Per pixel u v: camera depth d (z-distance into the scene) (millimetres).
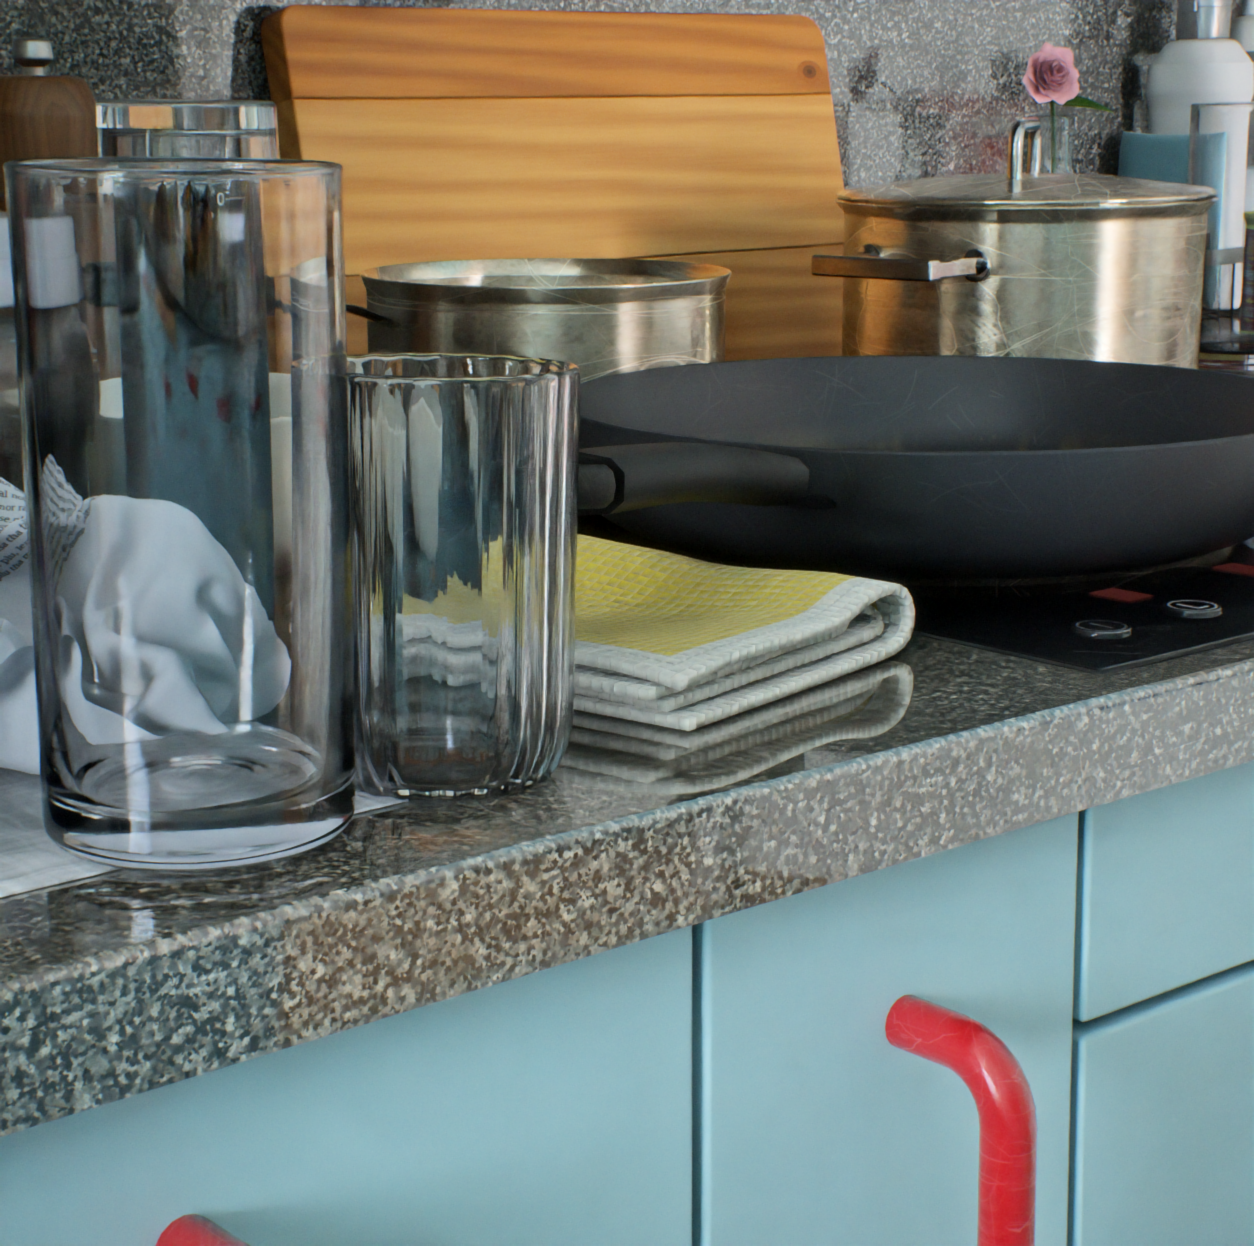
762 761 619
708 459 691
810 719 660
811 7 1418
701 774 608
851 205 1209
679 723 647
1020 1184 650
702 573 748
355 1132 558
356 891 524
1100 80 1593
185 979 498
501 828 565
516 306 999
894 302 1194
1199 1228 786
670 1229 630
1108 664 721
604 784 600
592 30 1291
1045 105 1563
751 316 1352
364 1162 561
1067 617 783
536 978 587
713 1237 641
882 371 1058
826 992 655
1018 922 704
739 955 631
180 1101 526
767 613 708
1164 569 858
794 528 812
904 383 1057
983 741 650
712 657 653
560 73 1276
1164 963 753
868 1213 680
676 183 1323
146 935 496
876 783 625
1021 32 1537
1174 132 1587
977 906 691
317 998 520
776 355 1363
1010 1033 709
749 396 1043
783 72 1378
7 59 1106
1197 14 1566
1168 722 701
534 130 1263
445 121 1227
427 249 1216
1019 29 1536
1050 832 707
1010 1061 651
